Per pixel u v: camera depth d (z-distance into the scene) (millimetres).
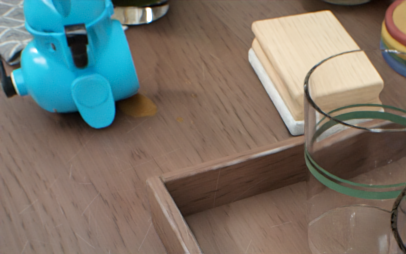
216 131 491
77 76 467
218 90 525
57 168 463
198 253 363
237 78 536
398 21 548
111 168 463
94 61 461
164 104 513
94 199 442
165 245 408
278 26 525
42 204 439
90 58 458
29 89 476
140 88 527
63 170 462
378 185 336
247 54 560
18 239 418
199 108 509
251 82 533
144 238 419
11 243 416
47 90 470
